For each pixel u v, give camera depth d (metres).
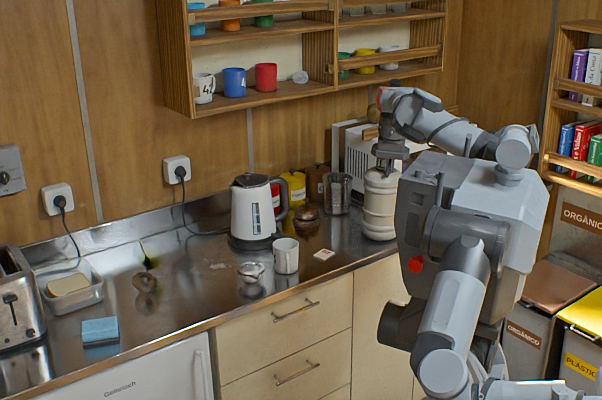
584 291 2.449
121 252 2.075
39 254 1.959
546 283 2.505
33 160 1.878
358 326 2.160
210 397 1.840
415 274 1.363
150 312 1.747
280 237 2.077
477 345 1.419
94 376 1.579
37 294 1.596
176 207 2.213
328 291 2.012
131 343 1.614
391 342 1.511
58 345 1.605
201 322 1.702
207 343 1.770
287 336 1.963
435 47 2.506
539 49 2.549
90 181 2.012
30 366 1.525
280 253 1.903
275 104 2.359
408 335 1.470
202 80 2.000
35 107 1.833
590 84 2.183
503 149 1.221
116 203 2.092
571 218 2.607
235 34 1.962
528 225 1.197
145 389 1.686
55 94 1.857
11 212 1.885
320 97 2.479
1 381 1.471
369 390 2.319
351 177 2.315
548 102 2.329
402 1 2.322
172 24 1.884
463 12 2.816
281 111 2.386
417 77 2.775
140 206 2.150
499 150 1.225
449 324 1.015
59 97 1.867
